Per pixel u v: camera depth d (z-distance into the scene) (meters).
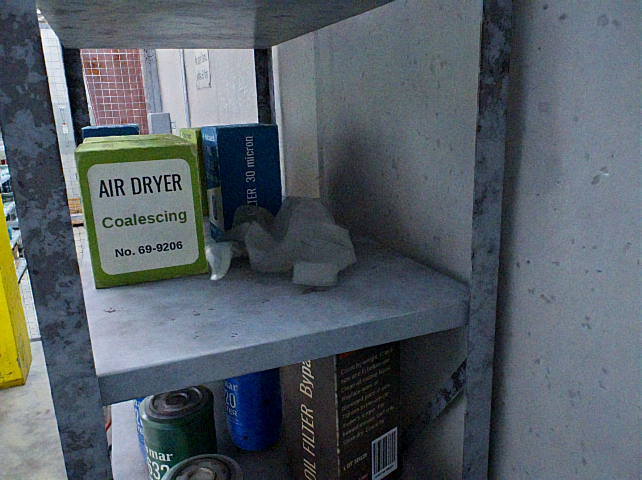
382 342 0.557
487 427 0.637
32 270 0.407
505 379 0.634
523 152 0.558
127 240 0.666
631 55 0.431
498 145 0.546
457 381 0.687
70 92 1.137
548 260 0.545
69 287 0.420
